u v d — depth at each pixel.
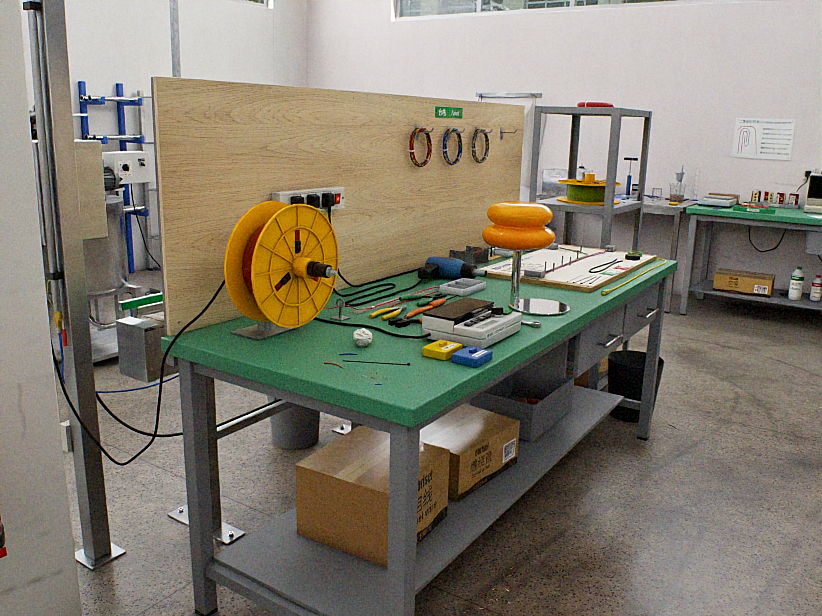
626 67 5.840
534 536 2.382
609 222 3.188
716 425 3.318
